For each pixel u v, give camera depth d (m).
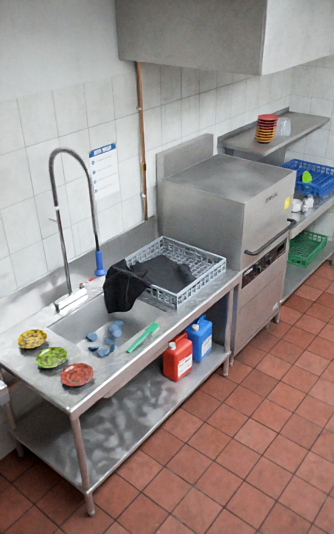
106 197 2.839
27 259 2.520
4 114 2.144
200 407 3.182
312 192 3.964
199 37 2.211
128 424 2.775
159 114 2.971
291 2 2.096
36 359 2.296
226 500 2.623
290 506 2.589
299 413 3.128
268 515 2.550
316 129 4.263
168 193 3.070
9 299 2.479
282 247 3.389
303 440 2.948
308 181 4.080
